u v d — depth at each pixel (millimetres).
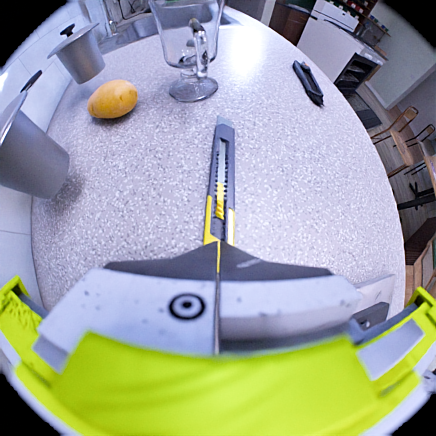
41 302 119
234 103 186
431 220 1149
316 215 171
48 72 92
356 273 165
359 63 883
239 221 163
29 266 118
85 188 155
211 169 157
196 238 158
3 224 75
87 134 165
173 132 173
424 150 908
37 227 139
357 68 970
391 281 151
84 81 130
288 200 171
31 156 60
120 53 204
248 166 173
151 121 174
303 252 164
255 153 176
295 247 164
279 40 245
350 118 207
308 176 177
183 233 157
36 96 95
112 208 155
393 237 179
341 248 168
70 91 179
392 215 185
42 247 136
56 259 138
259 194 169
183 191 163
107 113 143
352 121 206
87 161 160
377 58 558
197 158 170
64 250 141
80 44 62
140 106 177
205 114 180
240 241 160
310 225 169
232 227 150
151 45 210
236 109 184
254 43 228
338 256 166
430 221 1147
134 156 165
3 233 74
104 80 185
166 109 178
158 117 175
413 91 1075
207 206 152
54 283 132
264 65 210
